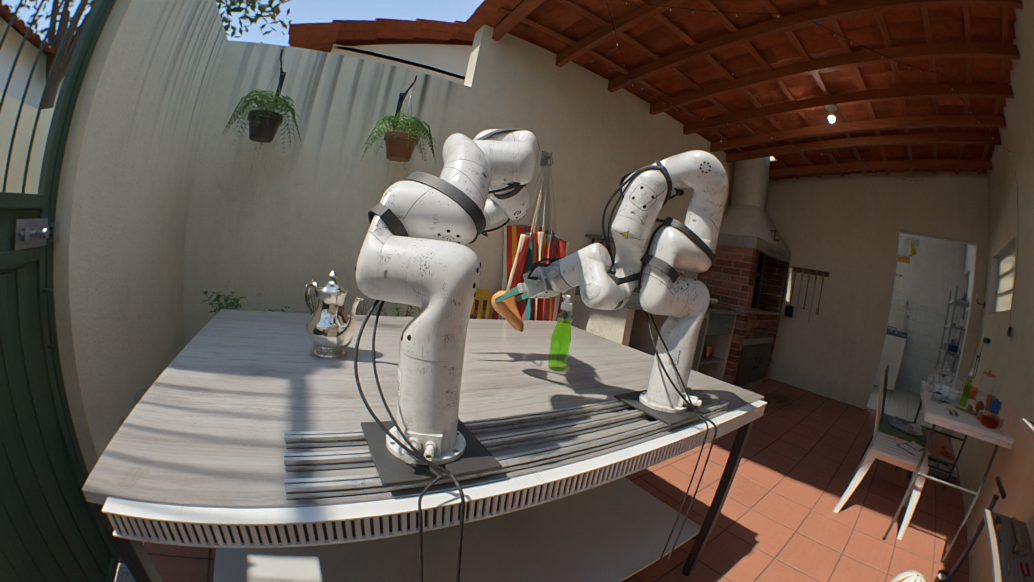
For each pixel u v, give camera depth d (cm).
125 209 76.5
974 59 85.0
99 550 41.0
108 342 69.8
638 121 307.3
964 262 337.6
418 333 48.5
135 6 39.6
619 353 147.3
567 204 281.2
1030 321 81.0
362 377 83.6
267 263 177.5
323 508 38.5
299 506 37.3
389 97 196.1
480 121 230.9
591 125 280.1
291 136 170.7
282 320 117.6
